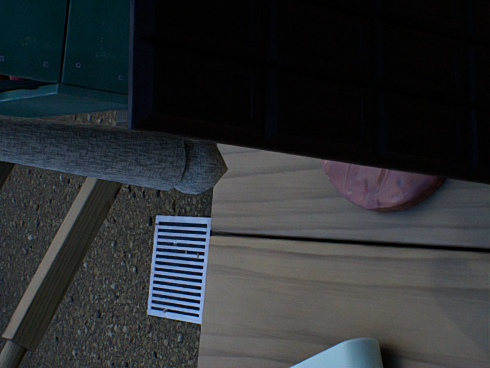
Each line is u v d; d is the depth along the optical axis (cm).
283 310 53.9
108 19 175.5
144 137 42.6
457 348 44.9
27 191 291.9
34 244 285.4
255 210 56.5
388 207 47.7
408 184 46.9
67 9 172.2
